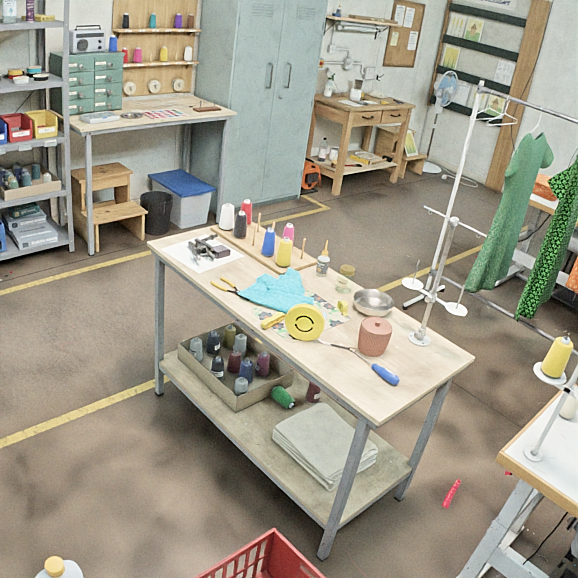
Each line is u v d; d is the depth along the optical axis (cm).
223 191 422.4
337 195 524.2
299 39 414.7
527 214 558.2
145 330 305.5
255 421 225.5
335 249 422.8
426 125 663.0
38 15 295.2
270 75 409.1
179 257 216.4
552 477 143.7
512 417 277.6
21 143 312.0
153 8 369.0
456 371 175.6
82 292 329.7
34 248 349.3
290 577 175.2
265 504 215.5
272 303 192.3
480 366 314.3
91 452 225.7
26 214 361.7
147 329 306.6
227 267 214.4
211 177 441.4
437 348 184.4
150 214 396.4
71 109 341.5
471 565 177.9
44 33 324.4
